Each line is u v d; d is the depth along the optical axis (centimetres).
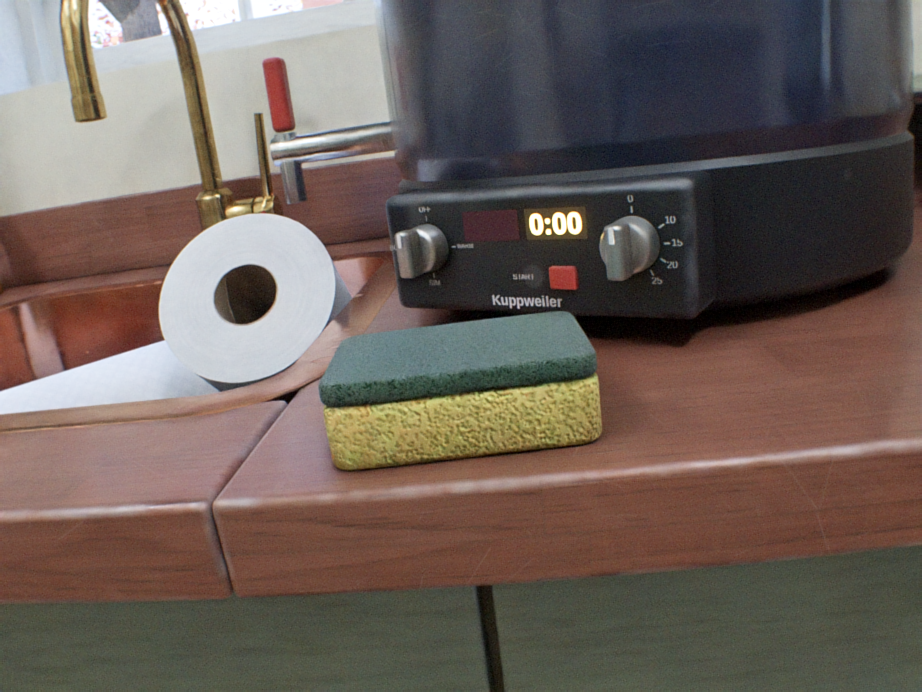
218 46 93.2
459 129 37.3
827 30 31.7
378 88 80.6
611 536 23.4
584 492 23.0
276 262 49.4
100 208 84.7
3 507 25.5
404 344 27.9
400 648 29.5
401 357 26.3
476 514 23.5
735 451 22.9
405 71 39.9
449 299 39.2
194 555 24.8
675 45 31.3
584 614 28.4
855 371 27.8
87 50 54.1
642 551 23.4
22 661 31.5
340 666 30.0
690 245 31.2
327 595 29.0
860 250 35.4
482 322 29.6
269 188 78.3
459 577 24.2
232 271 49.7
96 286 76.5
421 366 25.0
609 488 22.9
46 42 93.6
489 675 30.3
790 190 33.2
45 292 79.2
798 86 32.0
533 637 28.9
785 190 33.2
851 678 28.5
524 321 28.9
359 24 91.2
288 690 30.6
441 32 36.3
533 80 33.8
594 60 32.3
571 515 23.2
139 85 82.2
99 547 25.0
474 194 36.5
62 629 30.7
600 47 32.1
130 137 84.0
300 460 26.6
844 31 32.1
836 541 22.9
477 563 24.0
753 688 28.9
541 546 23.6
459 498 23.3
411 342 28.1
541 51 33.2
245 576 24.8
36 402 51.7
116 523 24.6
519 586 28.2
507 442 24.7
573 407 24.3
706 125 32.2
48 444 31.4
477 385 24.1
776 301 38.7
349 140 48.7
